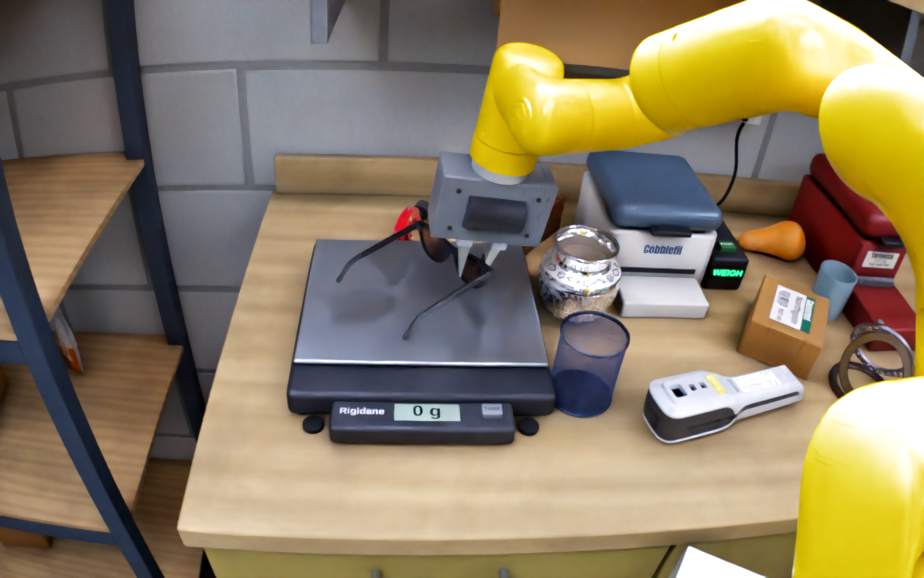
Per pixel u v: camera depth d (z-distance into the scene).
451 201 0.766
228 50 0.982
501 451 0.747
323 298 0.850
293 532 0.643
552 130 0.611
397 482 0.703
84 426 0.836
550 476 0.725
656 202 0.925
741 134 1.137
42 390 0.761
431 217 0.801
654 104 0.505
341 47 0.999
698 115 0.488
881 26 0.814
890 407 0.287
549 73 0.662
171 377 1.240
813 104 0.427
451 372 0.779
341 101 1.058
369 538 0.648
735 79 0.433
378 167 1.116
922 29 0.991
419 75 1.040
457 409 0.747
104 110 1.018
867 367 0.896
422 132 1.104
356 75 1.032
